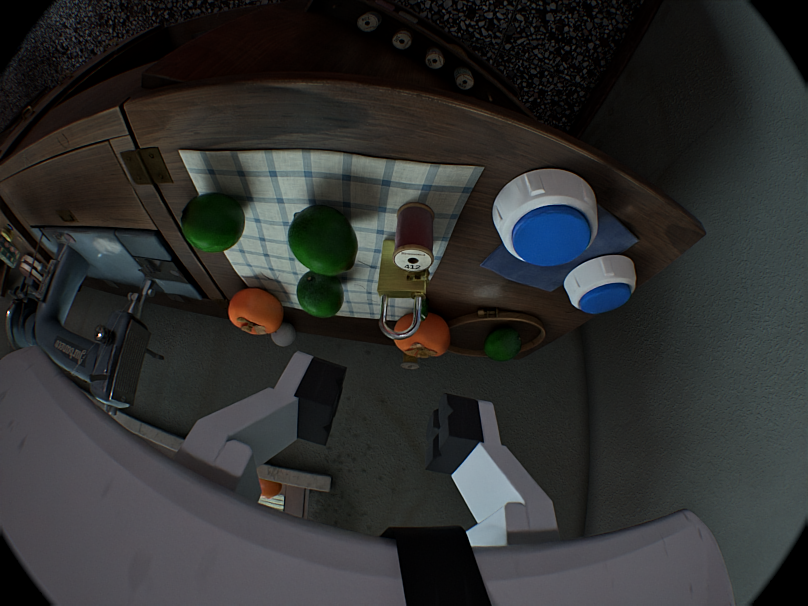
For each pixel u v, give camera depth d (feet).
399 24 1.030
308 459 1.570
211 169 0.622
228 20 1.403
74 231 0.774
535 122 0.509
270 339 1.848
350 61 0.832
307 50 0.725
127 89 0.532
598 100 1.979
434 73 1.233
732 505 0.474
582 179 0.569
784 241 0.454
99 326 0.745
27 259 0.810
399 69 1.017
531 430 1.882
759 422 0.520
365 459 1.636
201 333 1.755
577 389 2.087
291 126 0.533
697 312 1.135
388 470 1.628
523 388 2.016
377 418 1.763
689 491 0.831
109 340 0.788
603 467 1.652
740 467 0.542
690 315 1.192
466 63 1.161
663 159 1.366
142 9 0.931
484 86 1.328
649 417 1.377
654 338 1.487
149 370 1.542
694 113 0.945
